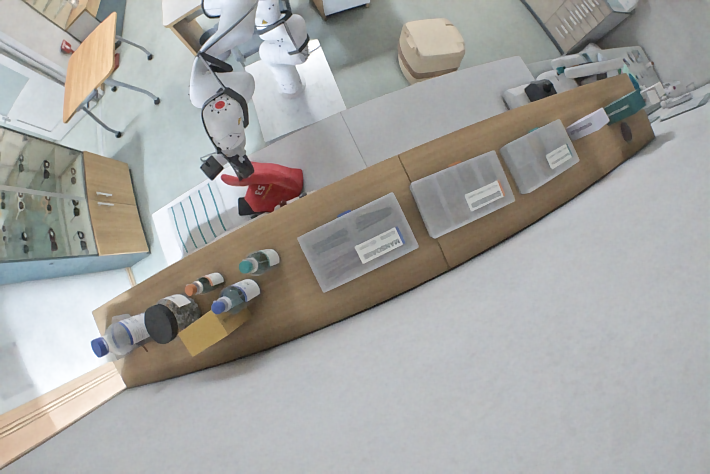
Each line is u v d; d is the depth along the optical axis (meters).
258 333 0.462
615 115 0.443
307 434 0.173
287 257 0.467
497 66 0.967
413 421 0.150
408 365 0.229
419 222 0.471
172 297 0.413
